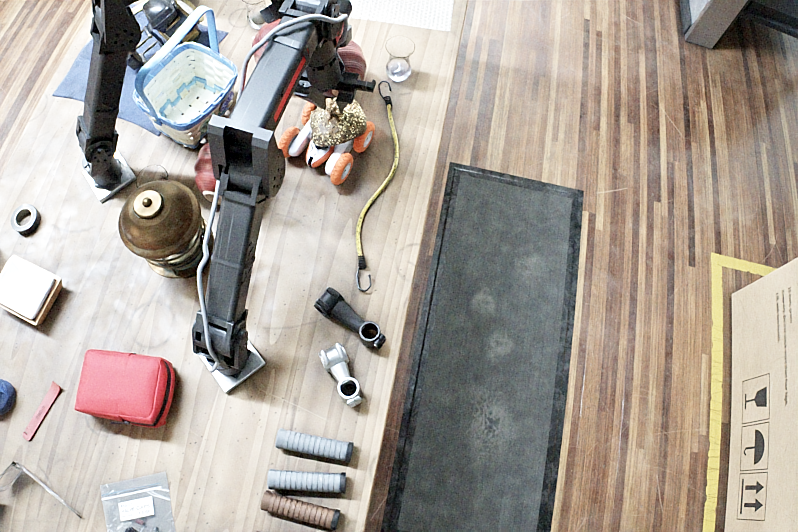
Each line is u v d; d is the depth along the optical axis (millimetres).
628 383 1872
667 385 1880
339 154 1052
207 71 1091
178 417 907
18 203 1016
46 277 923
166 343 949
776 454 1555
